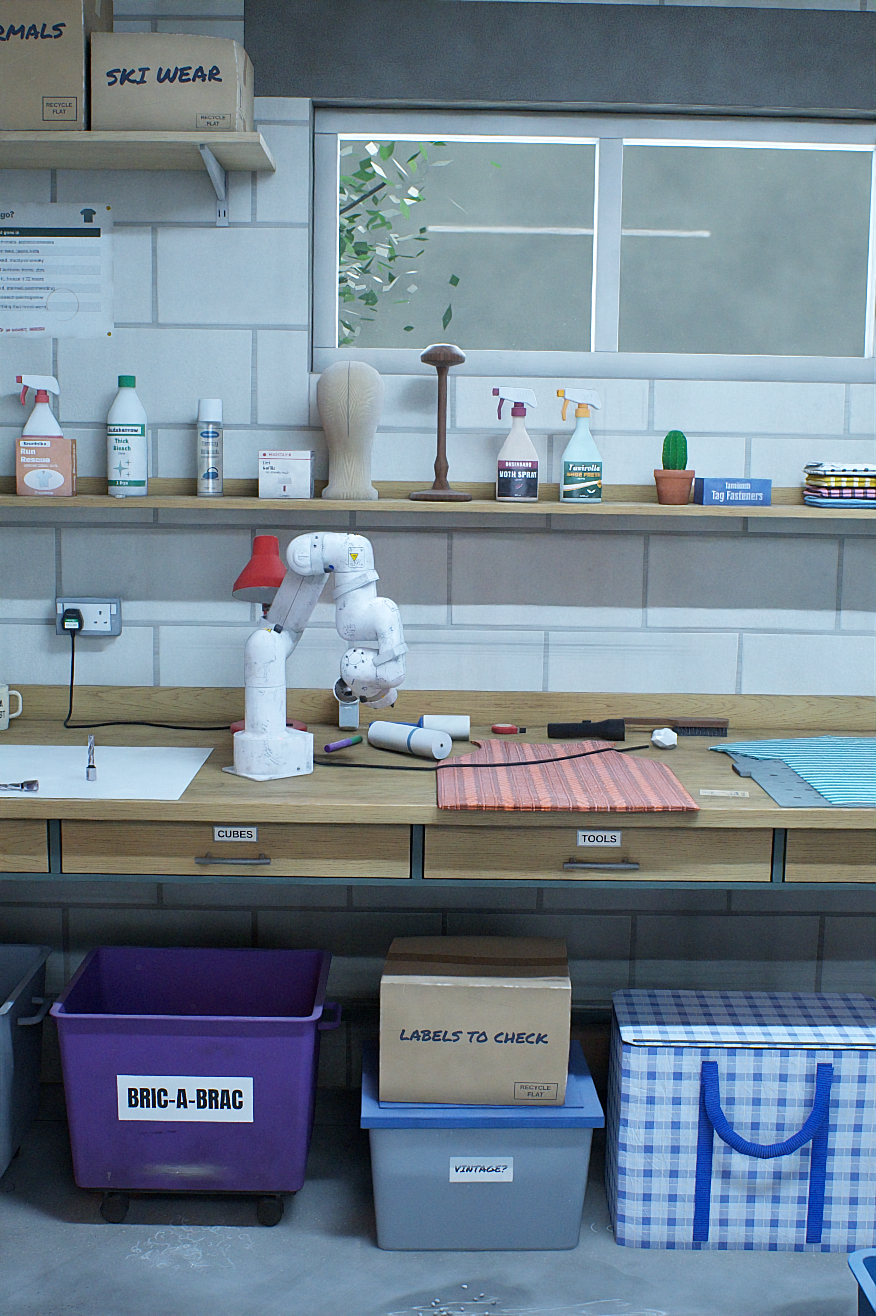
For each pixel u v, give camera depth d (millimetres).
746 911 3630
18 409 3457
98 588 3512
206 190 3394
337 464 3319
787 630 3540
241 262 3417
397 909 3622
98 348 3439
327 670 3543
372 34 3348
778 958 3644
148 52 3045
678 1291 2797
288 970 3285
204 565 3508
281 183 3394
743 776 3017
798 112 3402
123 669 3539
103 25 3220
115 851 2786
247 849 2788
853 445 3482
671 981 3649
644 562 3516
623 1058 2909
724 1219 2938
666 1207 2937
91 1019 2893
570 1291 2794
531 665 3545
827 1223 2932
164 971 3283
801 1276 2851
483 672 3546
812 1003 3112
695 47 3357
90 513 3489
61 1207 3073
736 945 3639
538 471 3324
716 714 3541
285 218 3405
